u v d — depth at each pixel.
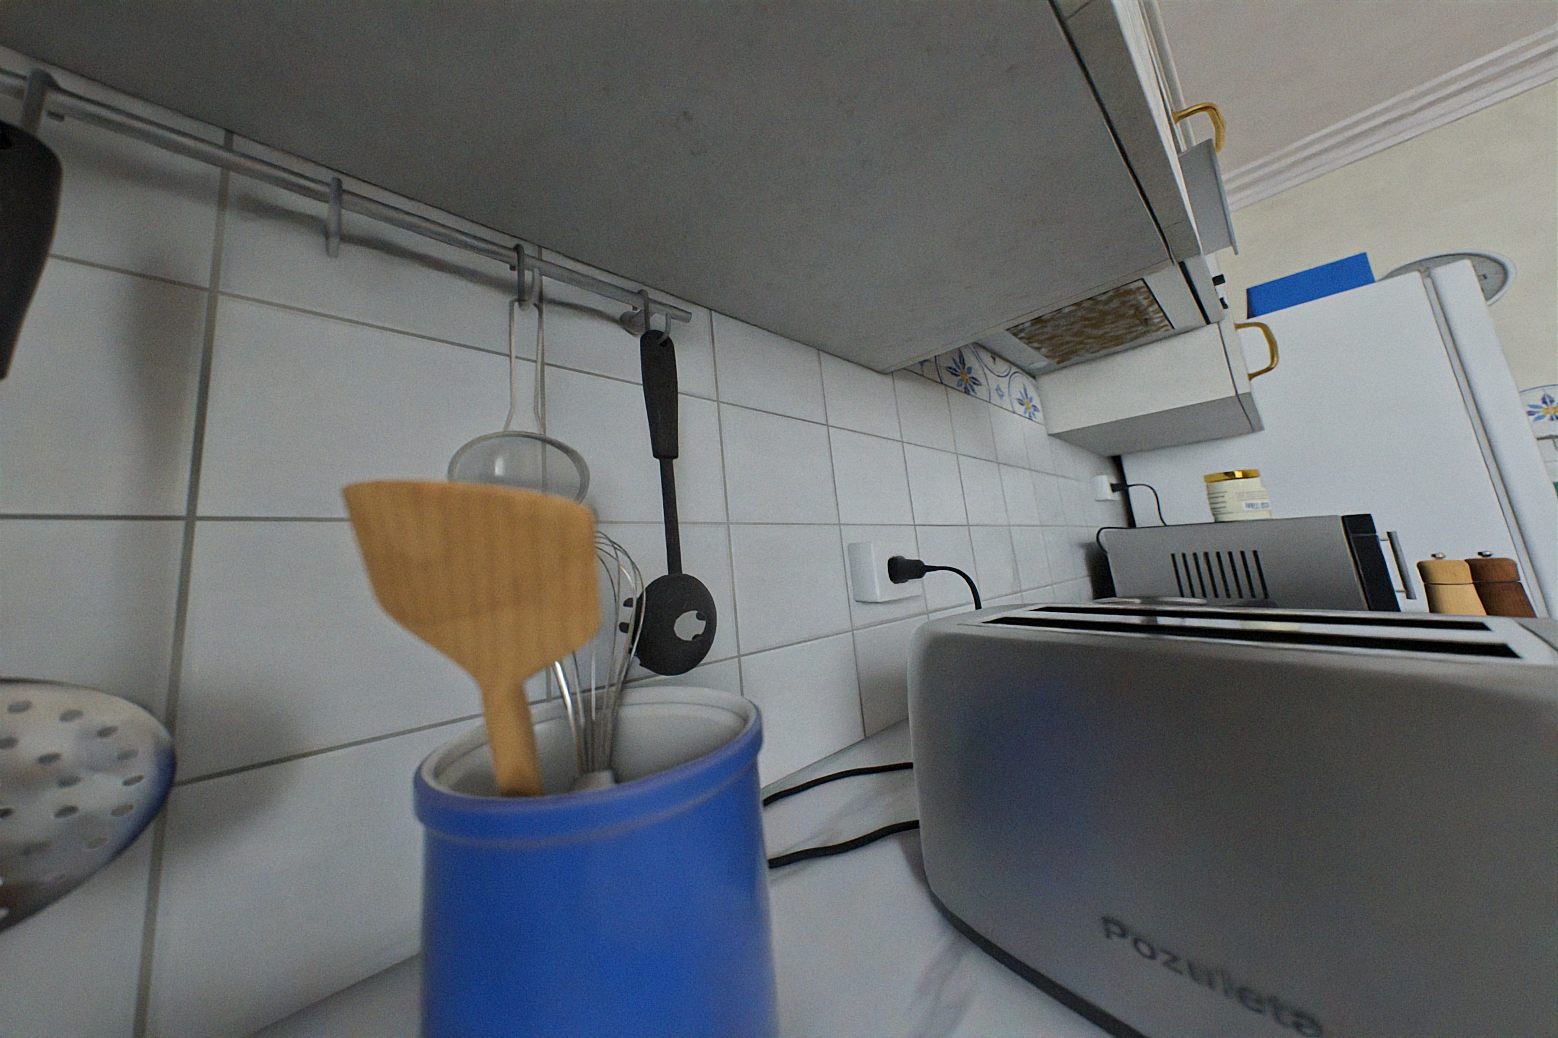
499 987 0.130
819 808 0.359
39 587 0.191
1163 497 1.312
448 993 0.135
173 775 0.165
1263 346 1.182
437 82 0.234
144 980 0.190
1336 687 0.142
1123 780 0.177
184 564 0.216
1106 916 0.179
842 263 0.398
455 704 0.273
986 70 0.244
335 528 0.252
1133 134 0.288
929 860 0.249
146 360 0.220
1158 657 0.176
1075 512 1.107
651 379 0.326
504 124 0.258
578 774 0.233
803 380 0.535
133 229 0.225
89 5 0.195
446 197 0.304
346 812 0.236
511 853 0.135
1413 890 0.127
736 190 0.313
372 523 0.109
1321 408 1.108
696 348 0.440
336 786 0.235
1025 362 1.001
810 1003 0.202
